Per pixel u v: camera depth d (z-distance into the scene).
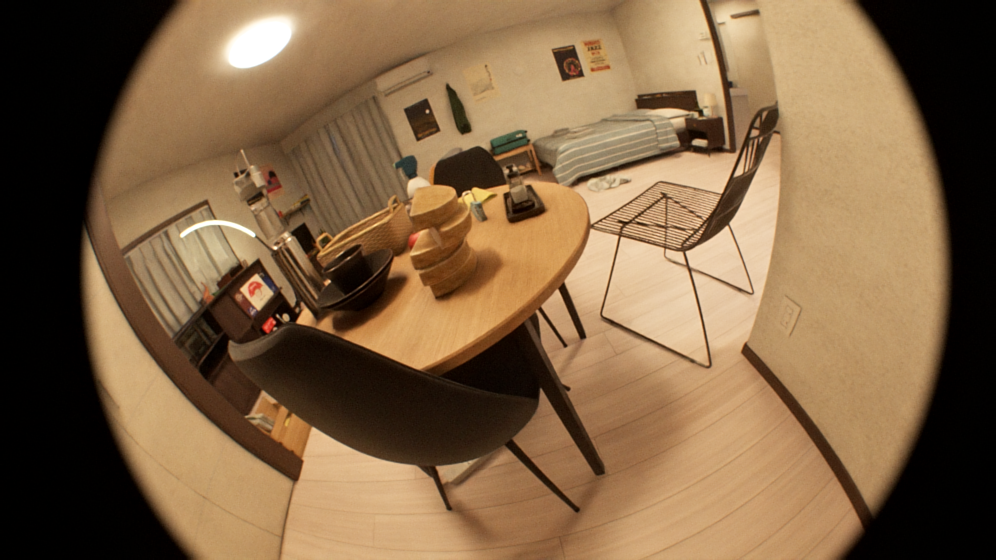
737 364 0.759
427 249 0.378
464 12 2.144
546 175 3.749
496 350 0.647
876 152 0.147
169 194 1.127
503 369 0.584
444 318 0.363
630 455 0.684
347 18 1.310
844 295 0.312
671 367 0.884
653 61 2.893
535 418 0.920
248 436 0.693
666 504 0.509
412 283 0.491
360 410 0.235
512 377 0.545
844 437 0.264
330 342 0.200
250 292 1.874
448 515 0.664
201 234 1.574
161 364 0.385
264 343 0.178
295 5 0.785
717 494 0.458
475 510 0.667
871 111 0.121
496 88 3.500
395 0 1.393
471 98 3.525
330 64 1.936
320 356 0.196
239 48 0.722
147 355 0.329
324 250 0.664
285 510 0.650
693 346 0.912
